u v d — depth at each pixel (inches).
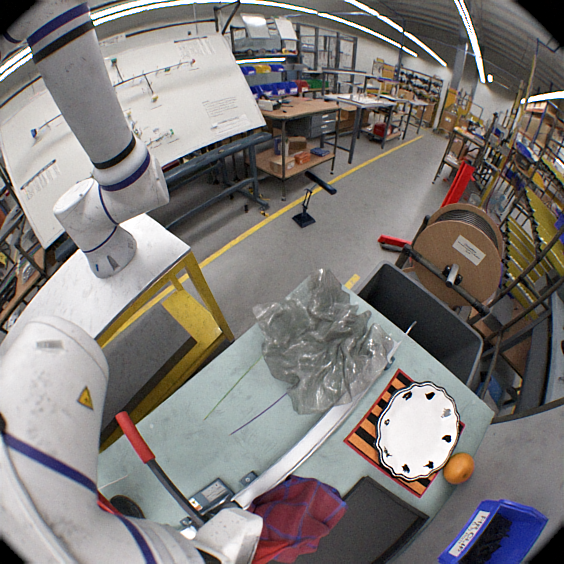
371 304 37.80
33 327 4.09
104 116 10.40
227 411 15.49
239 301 61.56
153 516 9.86
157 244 27.11
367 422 14.51
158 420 14.79
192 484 12.05
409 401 14.74
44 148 26.17
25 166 24.15
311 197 86.97
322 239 73.68
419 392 14.68
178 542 2.99
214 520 5.13
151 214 85.68
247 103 53.97
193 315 49.82
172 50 34.83
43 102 20.21
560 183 16.80
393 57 324.19
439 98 150.70
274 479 11.69
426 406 14.37
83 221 18.05
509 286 31.98
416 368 16.62
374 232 75.63
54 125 25.54
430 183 98.98
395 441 13.18
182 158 104.10
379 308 36.74
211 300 36.44
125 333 56.22
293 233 75.41
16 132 18.35
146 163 17.60
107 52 84.50
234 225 78.49
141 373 38.28
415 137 145.50
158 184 19.90
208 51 40.53
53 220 33.49
